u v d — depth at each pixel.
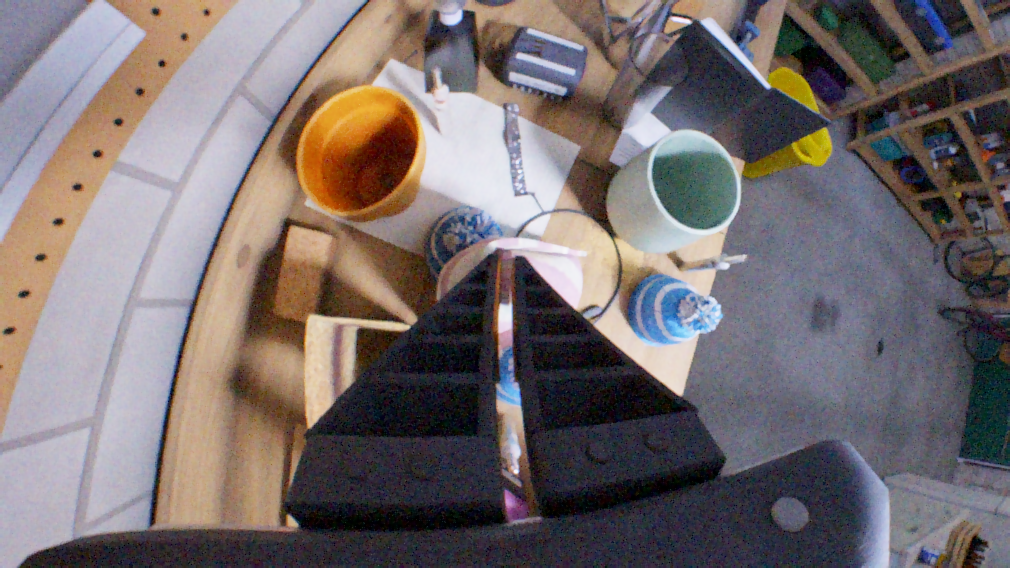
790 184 2.085
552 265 0.252
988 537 1.635
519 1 0.425
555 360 0.078
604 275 0.498
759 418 1.814
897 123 2.277
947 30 1.421
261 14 0.113
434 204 0.366
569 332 0.092
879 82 1.982
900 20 1.403
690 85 0.469
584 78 0.492
